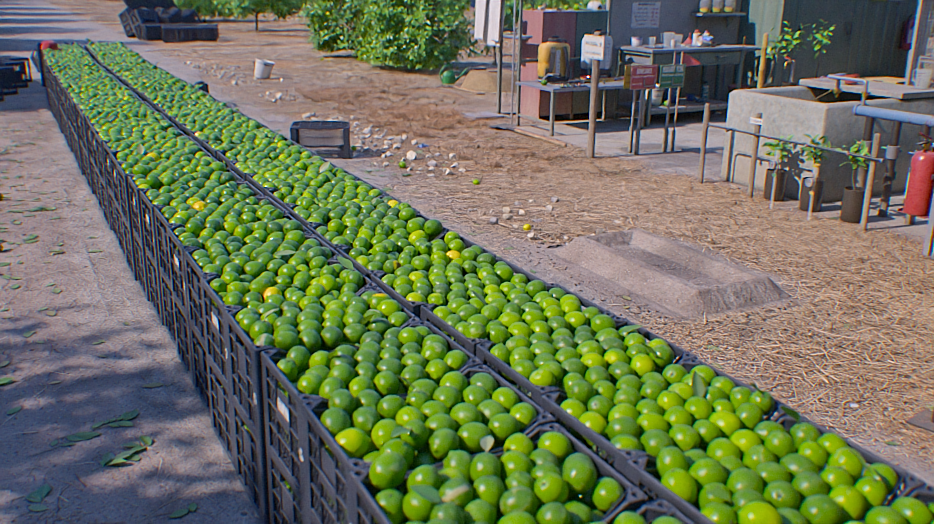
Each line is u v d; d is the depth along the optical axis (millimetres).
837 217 6454
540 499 1869
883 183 6434
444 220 6226
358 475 1960
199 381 3549
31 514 2810
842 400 3640
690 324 4420
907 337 4298
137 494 2919
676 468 1945
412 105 11677
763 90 7507
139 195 4447
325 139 8518
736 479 1922
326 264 3334
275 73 15132
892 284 5048
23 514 2809
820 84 7591
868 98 7661
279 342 2620
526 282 3244
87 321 4344
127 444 3205
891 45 11951
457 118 10686
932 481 3066
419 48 14919
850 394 3691
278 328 2706
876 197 7069
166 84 8514
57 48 11782
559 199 6808
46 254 5356
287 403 2413
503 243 5699
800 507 1936
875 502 1909
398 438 2127
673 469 1943
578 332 2754
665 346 2562
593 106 8278
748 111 7273
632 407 2231
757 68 11330
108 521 2778
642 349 2583
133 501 2881
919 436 3366
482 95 12723
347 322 2792
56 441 3236
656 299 4725
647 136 9657
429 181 7356
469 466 2002
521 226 6059
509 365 2613
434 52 14918
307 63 16690
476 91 13173
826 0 11155
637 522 1760
